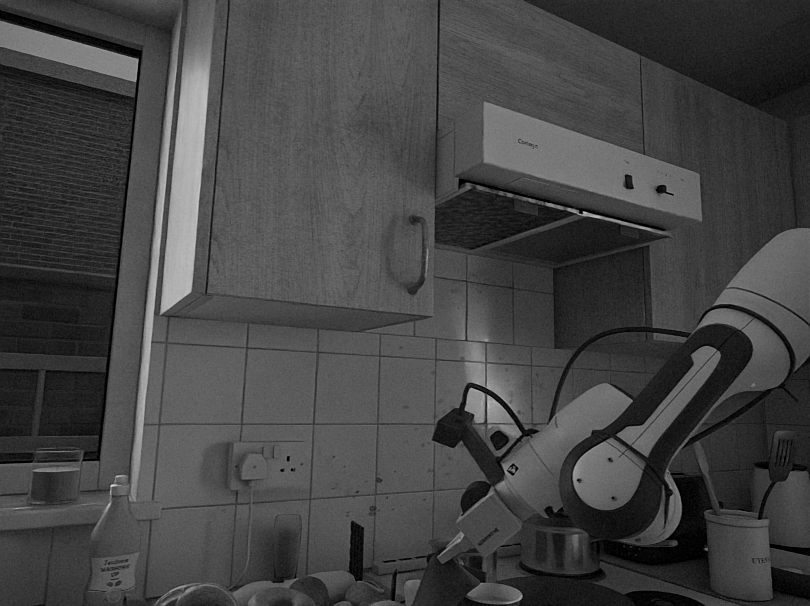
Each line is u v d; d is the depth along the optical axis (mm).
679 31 1805
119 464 1198
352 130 1030
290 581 1019
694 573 1296
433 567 762
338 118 1019
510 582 1063
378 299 1012
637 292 1415
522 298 1597
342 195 1003
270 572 1170
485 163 994
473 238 1388
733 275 1562
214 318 1151
